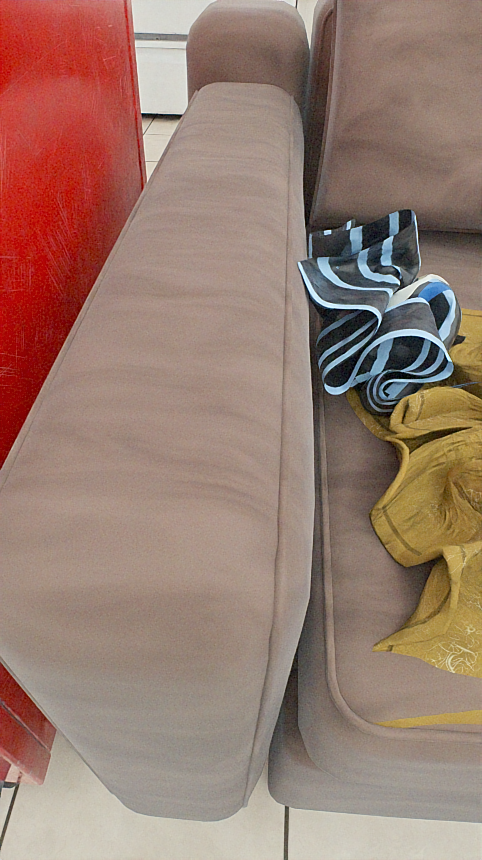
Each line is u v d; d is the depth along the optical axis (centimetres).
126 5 57.9
